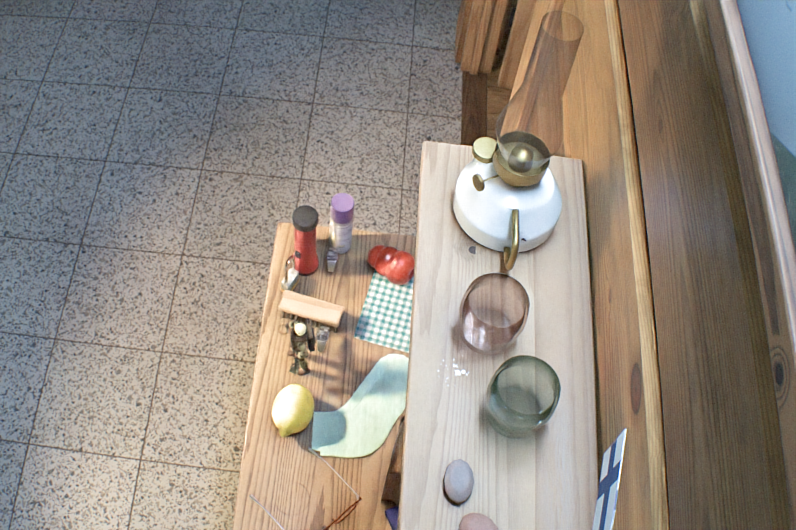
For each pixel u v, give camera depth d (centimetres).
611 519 63.8
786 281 49.4
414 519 85.9
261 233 254.8
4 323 233.5
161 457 218.1
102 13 297.2
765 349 56.6
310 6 305.0
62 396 224.1
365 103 283.1
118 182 260.4
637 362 82.4
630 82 93.8
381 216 260.9
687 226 73.0
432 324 97.4
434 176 107.9
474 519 84.9
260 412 167.3
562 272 102.1
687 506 65.8
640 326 83.0
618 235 93.1
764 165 53.9
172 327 237.2
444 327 97.3
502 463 89.6
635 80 91.9
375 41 298.2
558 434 91.7
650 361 80.3
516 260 102.5
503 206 98.6
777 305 49.8
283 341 175.4
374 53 295.1
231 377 231.1
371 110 281.8
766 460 53.6
